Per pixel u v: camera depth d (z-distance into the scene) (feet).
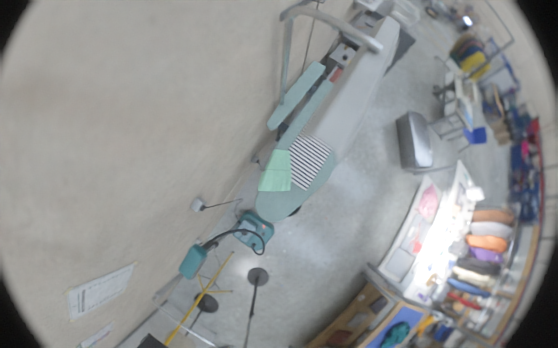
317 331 5.485
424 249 3.672
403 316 2.937
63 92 0.306
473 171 6.606
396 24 1.254
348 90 1.070
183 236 3.337
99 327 0.901
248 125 3.041
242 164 4.410
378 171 6.632
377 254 6.082
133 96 0.774
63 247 0.488
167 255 2.966
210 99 1.578
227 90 1.738
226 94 1.775
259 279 5.923
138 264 1.869
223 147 2.652
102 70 0.470
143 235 1.720
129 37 0.492
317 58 4.115
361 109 1.049
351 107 1.050
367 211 6.384
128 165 1.037
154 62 0.758
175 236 2.868
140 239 1.683
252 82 2.107
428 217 5.517
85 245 0.752
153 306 3.974
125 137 0.885
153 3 0.451
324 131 1.022
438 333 3.183
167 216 2.148
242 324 5.585
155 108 1.014
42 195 0.308
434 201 5.378
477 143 4.989
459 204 3.395
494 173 6.556
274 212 3.476
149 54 0.686
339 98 1.059
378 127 6.933
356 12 4.086
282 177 3.569
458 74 7.993
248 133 3.322
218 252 6.154
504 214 1.706
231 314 5.677
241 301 5.807
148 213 1.635
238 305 5.769
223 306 5.744
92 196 0.761
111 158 0.838
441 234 3.354
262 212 3.476
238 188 5.941
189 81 1.159
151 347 1.336
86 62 0.352
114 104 0.669
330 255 6.131
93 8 0.193
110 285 1.223
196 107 1.461
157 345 1.474
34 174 0.238
